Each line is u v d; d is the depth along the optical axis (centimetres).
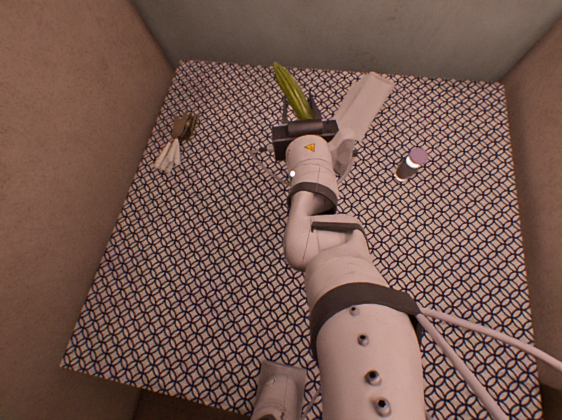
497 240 68.8
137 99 97.4
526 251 71.0
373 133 82.6
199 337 66.8
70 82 71.6
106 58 81.7
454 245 69.3
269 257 72.2
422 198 74.2
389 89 79.8
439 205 73.2
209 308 69.0
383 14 78.2
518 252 67.4
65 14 67.8
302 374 60.7
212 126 88.5
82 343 68.6
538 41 77.6
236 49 100.3
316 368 62.4
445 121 81.9
